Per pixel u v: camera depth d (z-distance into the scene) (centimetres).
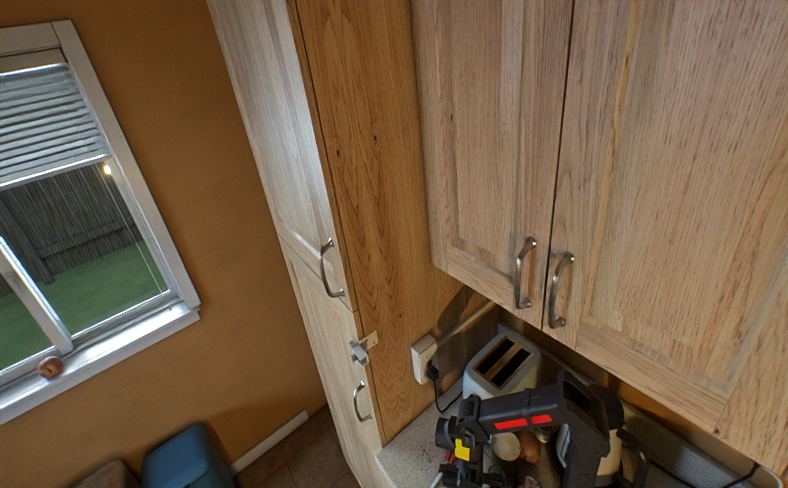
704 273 43.8
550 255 62.3
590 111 48.2
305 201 85.8
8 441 138.5
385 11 66.9
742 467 78.2
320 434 221.5
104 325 159.1
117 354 151.6
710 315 44.9
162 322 159.7
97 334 157.7
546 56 50.6
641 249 49.1
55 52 115.1
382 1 65.9
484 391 97.0
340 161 70.7
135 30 125.1
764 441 44.7
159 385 167.6
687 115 39.8
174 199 148.2
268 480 203.4
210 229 160.5
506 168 64.2
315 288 109.1
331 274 88.8
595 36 44.6
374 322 90.5
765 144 35.5
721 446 80.4
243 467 211.2
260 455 216.3
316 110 64.6
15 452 141.0
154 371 164.3
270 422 214.9
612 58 43.9
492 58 58.2
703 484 85.0
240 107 107.8
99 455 160.6
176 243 153.7
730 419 47.1
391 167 78.9
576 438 63.7
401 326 97.5
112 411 158.3
